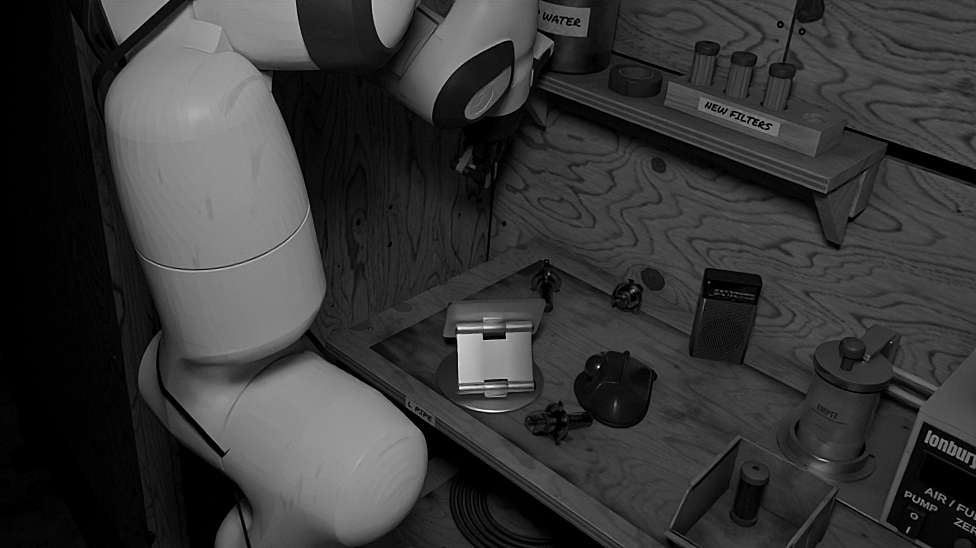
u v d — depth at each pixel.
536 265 1.437
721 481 1.019
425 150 1.392
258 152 0.554
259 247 0.577
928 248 1.096
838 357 1.057
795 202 1.189
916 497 0.974
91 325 1.499
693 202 1.291
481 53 0.937
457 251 1.545
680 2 1.205
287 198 0.583
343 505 0.648
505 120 1.097
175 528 1.587
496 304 1.127
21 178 1.639
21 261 1.856
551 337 1.279
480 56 0.936
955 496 0.941
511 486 1.504
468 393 1.143
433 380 1.183
